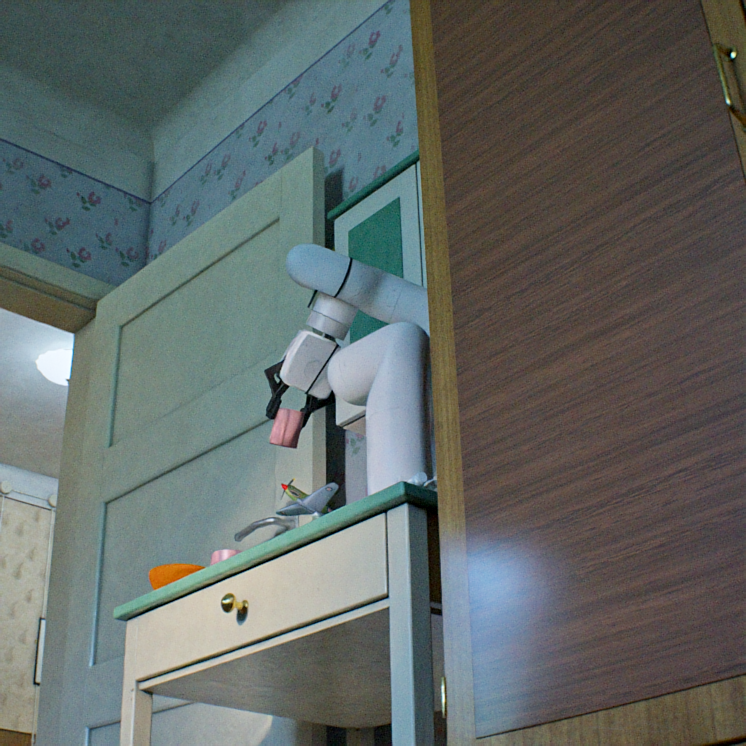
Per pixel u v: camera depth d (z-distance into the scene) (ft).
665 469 4.152
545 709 4.248
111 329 11.567
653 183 4.598
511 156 5.346
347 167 10.055
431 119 5.946
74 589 10.545
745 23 4.450
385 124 9.790
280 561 5.832
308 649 5.796
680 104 4.597
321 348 7.078
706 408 4.085
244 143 11.689
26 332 17.071
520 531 4.625
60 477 11.749
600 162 4.873
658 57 4.769
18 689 19.720
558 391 4.688
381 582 5.193
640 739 3.891
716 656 3.748
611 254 4.673
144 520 10.099
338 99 10.513
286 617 5.657
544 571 4.463
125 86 12.482
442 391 5.264
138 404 10.803
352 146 10.092
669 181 4.532
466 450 5.012
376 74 10.136
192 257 10.778
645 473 4.219
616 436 4.380
